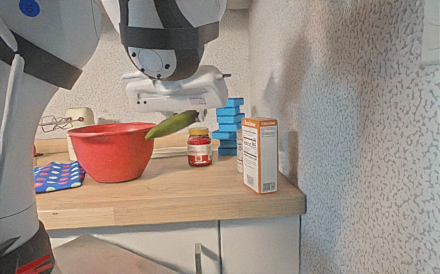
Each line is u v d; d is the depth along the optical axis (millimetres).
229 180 660
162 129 536
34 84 216
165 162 864
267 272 598
